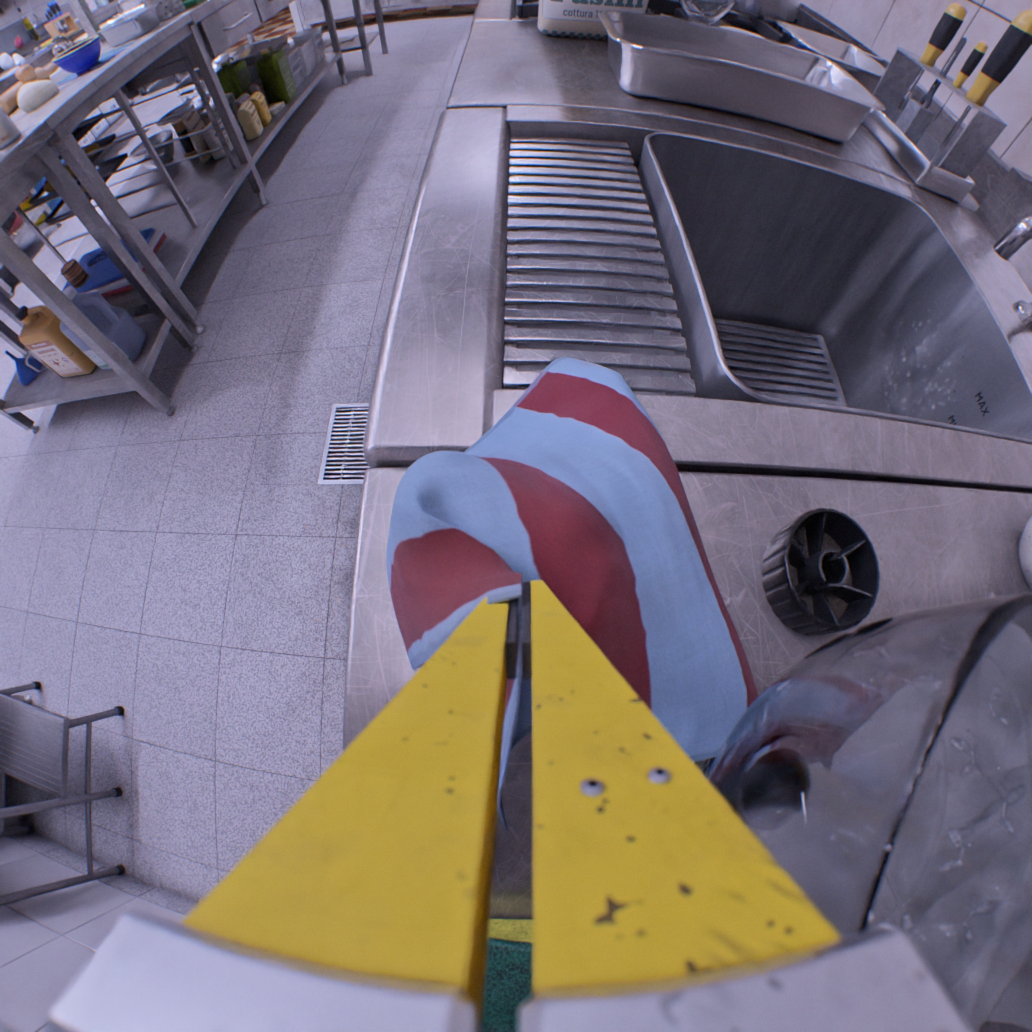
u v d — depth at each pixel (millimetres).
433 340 242
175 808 899
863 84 378
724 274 499
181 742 961
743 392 235
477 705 63
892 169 353
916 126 339
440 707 62
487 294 254
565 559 122
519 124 340
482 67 389
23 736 735
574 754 51
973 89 243
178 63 965
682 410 228
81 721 820
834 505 211
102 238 830
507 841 164
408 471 134
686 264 274
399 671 188
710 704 144
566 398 208
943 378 355
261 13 1122
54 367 1047
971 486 224
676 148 347
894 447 224
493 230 274
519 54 408
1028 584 191
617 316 267
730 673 149
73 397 1103
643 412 195
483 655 78
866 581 183
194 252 1241
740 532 207
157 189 1417
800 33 411
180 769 936
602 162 336
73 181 674
